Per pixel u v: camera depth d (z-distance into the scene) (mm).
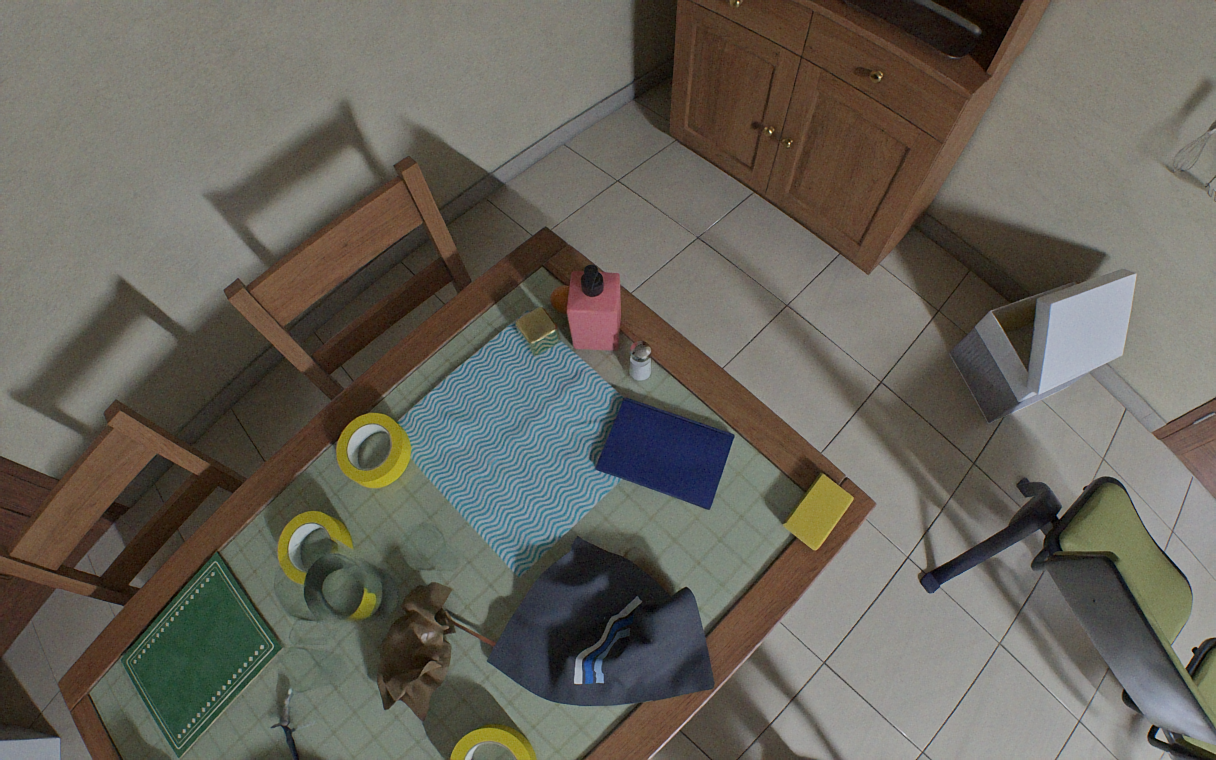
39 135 797
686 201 2063
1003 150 1524
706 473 903
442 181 1874
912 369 1806
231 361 1677
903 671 1470
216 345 1587
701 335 1856
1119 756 1323
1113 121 1178
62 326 1111
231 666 797
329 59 1242
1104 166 1289
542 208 2060
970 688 1442
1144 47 971
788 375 1802
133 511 1656
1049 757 1348
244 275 1509
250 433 1755
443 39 1450
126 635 811
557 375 978
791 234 2006
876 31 1196
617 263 1962
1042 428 1725
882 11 1234
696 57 1696
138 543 945
